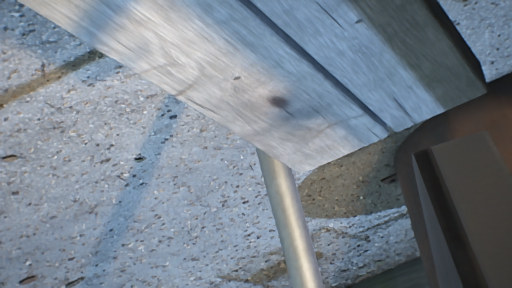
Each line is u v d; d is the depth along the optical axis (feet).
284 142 4.868
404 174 10.976
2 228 9.700
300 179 10.933
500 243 0.312
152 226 10.832
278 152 4.953
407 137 10.785
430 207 0.350
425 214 0.382
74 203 9.695
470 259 0.310
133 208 10.241
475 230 0.321
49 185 9.180
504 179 0.340
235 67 4.063
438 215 0.333
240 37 3.866
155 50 3.761
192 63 3.930
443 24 4.331
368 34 4.158
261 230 12.005
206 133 9.217
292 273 6.754
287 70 4.221
